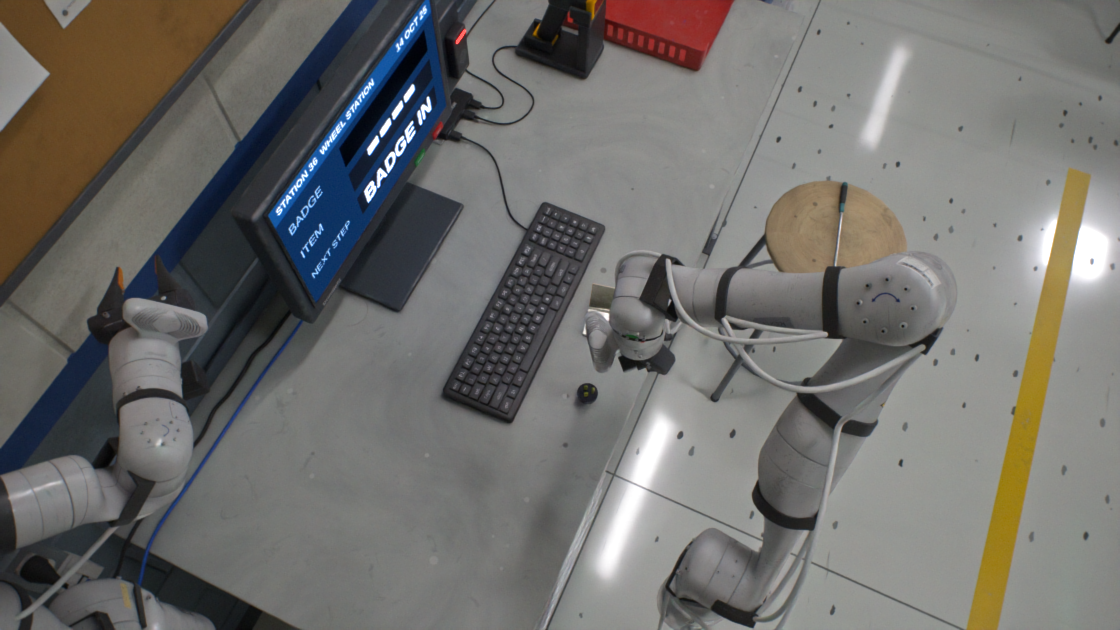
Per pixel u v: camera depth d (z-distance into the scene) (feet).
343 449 4.599
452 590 4.269
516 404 4.676
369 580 4.289
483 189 5.380
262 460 4.569
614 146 5.539
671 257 3.249
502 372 4.733
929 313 2.567
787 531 3.084
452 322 4.951
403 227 5.193
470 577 4.298
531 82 5.783
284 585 4.275
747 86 5.777
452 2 4.634
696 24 6.017
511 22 6.034
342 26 4.737
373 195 4.575
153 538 4.362
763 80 5.802
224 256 4.532
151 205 3.833
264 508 4.451
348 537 4.386
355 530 4.402
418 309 4.989
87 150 3.254
